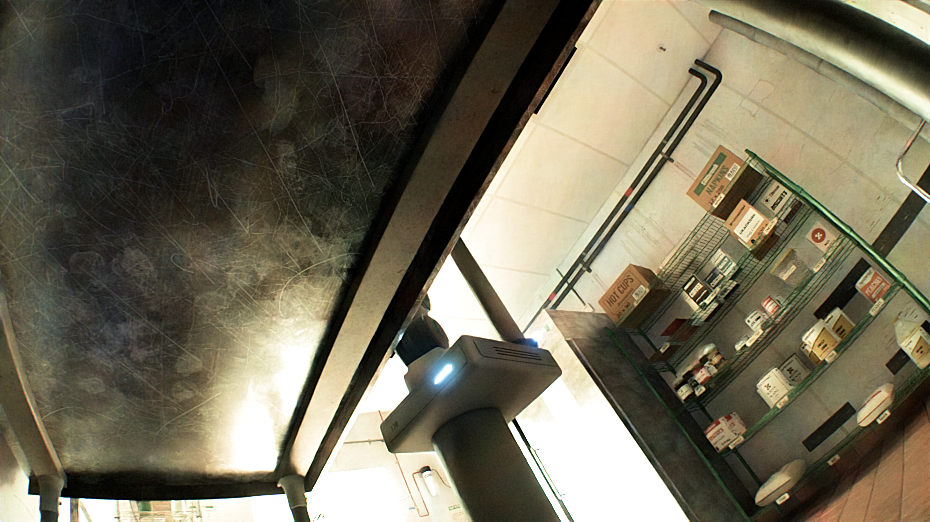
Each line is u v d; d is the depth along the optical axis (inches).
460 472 32.93
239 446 30.82
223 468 32.03
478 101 19.28
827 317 81.18
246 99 15.63
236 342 23.84
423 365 39.84
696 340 114.00
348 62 16.55
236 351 24.29
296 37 14.92
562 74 104.95
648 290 109.38
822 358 75.87
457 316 153.74
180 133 15.14
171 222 17.38
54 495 21.30
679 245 107.23
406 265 24.27
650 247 130.74
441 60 18.21
